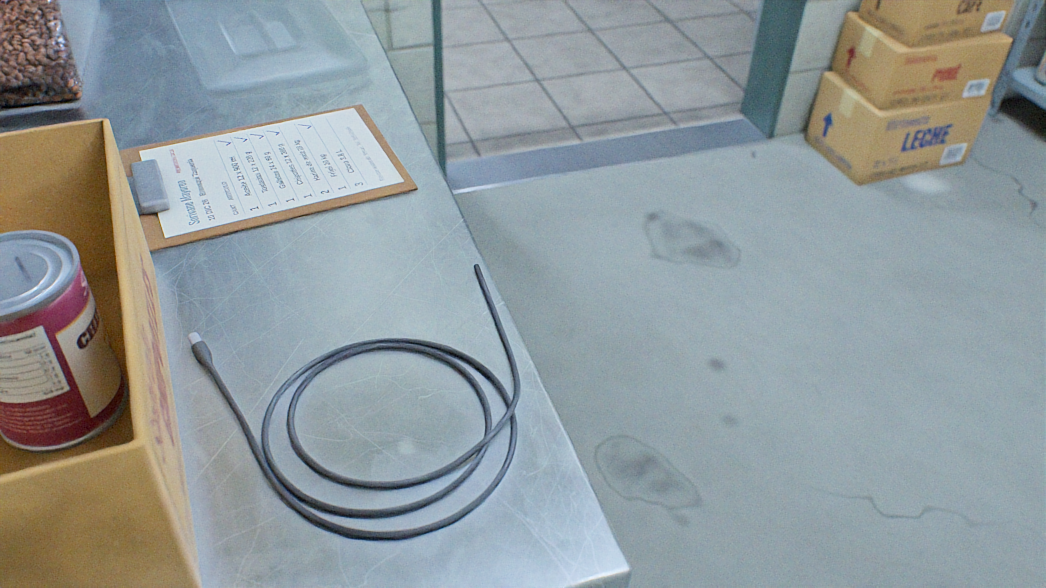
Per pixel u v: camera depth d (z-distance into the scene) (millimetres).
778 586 1438
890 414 1729
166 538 420
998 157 2474
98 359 525
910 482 1604
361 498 516
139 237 597
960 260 2111
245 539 494
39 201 603
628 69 2832
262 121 843
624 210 2235
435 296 655
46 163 588
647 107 2645
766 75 2462
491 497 519
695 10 3202
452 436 554
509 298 1966
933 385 1792
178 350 606
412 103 2100
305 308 641
